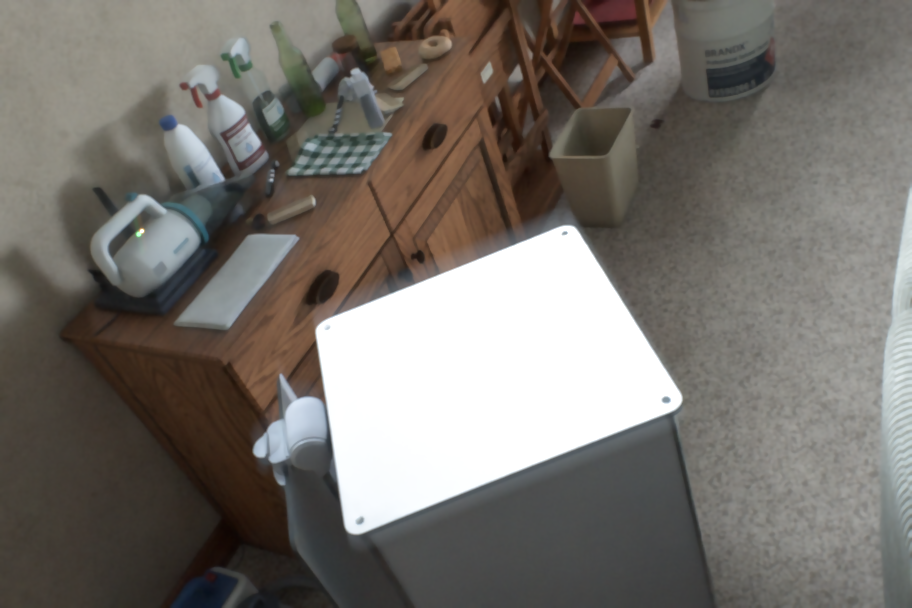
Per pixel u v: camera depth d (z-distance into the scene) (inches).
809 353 85.72
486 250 94.56
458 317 51.62
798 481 76.03
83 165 70.47
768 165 108.80
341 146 77.81
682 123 121.14
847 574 69.10
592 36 136.93
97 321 68.61
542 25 114.59
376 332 52.87
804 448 78.22
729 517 75.40
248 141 78.05
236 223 73.59
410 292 54.78
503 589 48.96
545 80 141.88
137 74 74.19
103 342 66.49
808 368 84.45
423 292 54.39
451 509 43.77
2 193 65.04
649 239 105.25
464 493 42.06
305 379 69.71
